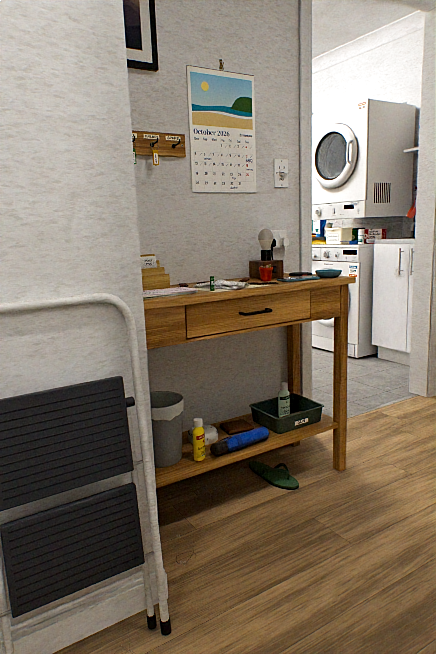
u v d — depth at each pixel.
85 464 1.117
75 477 1.105
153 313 1.474
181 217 1.847
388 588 1.370
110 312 1.166
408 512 1.721
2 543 1.032
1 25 0.964
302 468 2.058
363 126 3.394
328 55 4.195
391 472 1.999
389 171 3.551
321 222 4.170
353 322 3.637
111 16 1.071
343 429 1.995
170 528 1.680
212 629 1.253
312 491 1.878
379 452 2.176
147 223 1.778
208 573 1.455
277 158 2.041
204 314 1.569
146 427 1.196
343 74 4.157
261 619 1.279
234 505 1.804
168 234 1.828
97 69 1.071
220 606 1.327
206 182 1.875
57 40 1.021
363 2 3.263
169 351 1.902
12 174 1.012
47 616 1.114
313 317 1.825
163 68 1.727
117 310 1.174
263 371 2.167
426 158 2.635
